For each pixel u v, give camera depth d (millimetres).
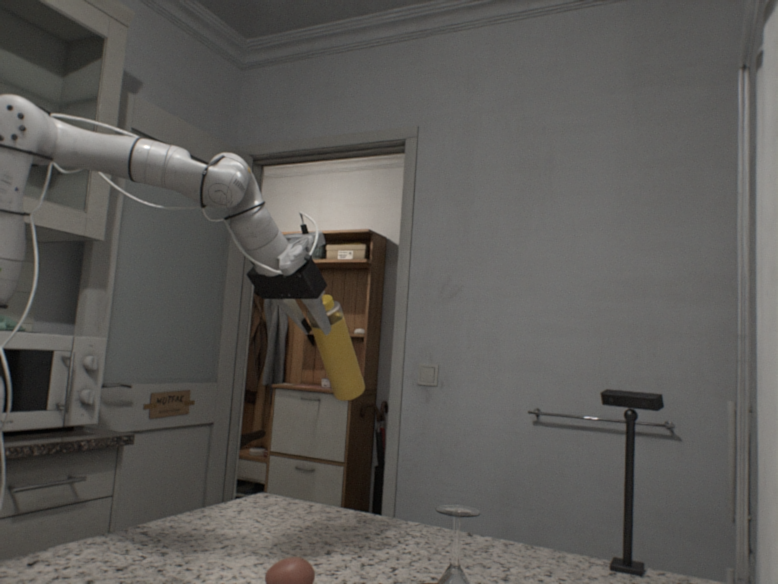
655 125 2130
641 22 2193
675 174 2083
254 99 2935
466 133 2436
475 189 2391
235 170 995
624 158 2162
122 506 2246
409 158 2517
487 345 2295
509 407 2231
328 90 2753
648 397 1238
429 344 2396
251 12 2624
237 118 2963
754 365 1715
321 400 3974
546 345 2201
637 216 2120
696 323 2001
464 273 2369
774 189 987
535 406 2192
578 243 2195
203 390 2608
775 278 957
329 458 3897
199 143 2561
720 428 1936
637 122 2157
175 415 2457
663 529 1971
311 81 2800
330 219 4542
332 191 4564
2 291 936
